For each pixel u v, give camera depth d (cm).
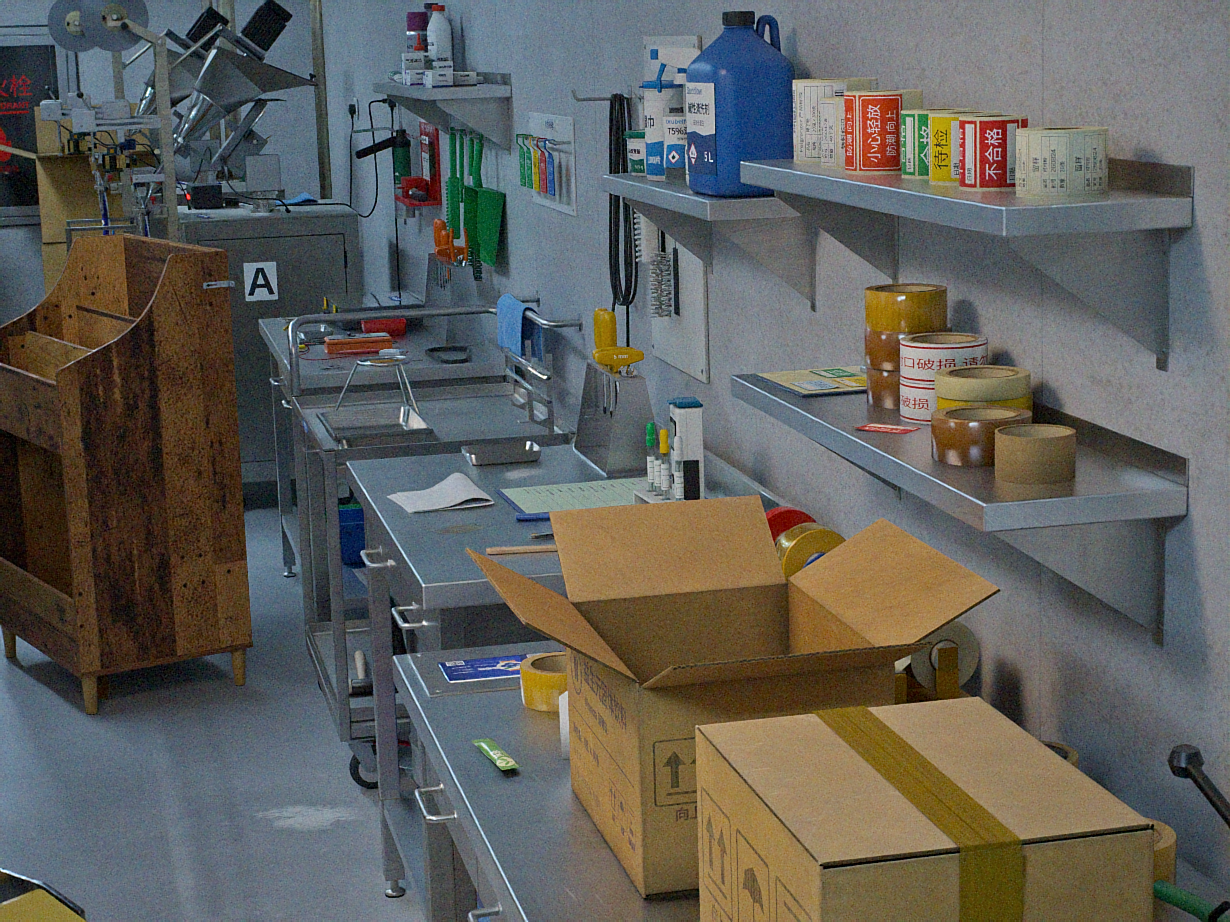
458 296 599.2
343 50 932.6
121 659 550.2
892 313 269.8
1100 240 221.7
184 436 550.8
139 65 1046.4
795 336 346.4
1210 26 211.2
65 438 534.4
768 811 169.0
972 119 232.5
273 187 775.8
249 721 540.7
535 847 229.1
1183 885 213.9
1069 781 172.5
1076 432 246.8
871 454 248.8
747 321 371.8
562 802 242.3
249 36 764.8
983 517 217.9
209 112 764.5
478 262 612.1
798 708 214.5
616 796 223.1
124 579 547.6
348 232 766.2
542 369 484.4
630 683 212.8
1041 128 225.7
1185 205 216.8
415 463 411.4
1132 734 239.1
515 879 220.6
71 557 539.7
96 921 419.9
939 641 263.9
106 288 606.2
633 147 380.5
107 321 582.9
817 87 286.7
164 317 543.6
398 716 486.1
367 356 587.7
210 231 755.3
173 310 544.6
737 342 378.7
